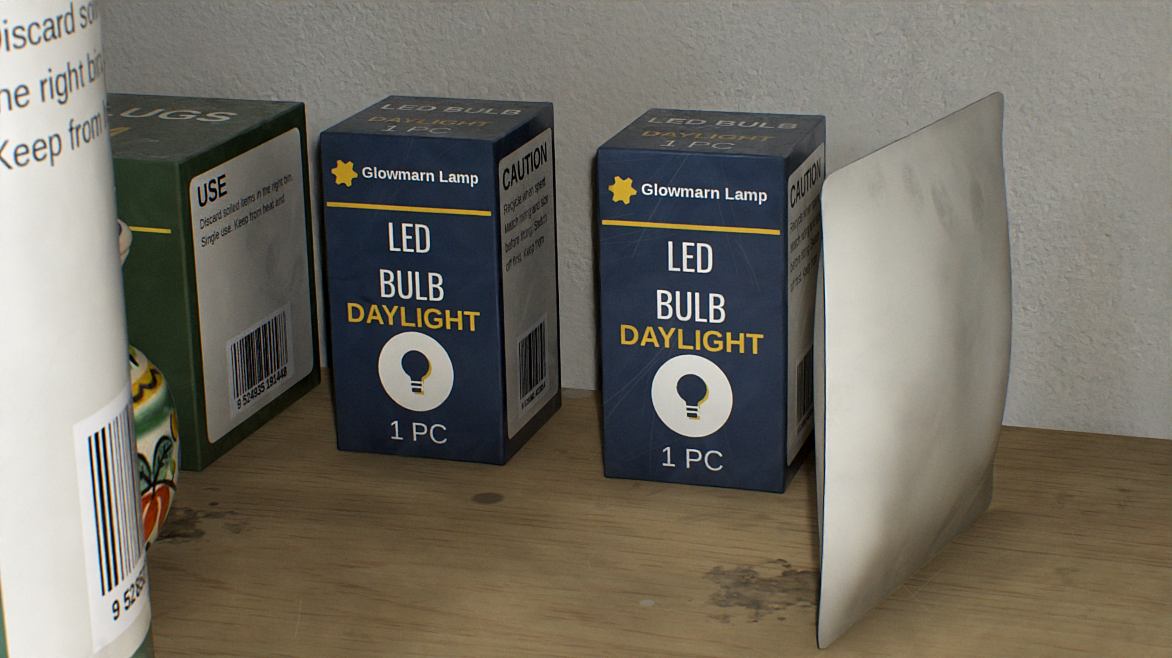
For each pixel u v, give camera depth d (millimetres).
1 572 529
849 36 841
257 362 854
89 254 539
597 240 894
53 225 524
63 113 523
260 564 741
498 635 687
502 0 878
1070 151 828
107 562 557
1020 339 853
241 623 699
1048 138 829
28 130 514
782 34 848
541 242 838
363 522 773
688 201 768
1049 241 839
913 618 691
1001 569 724
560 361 870
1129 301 836
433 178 795
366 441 833
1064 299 844
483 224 794
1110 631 680
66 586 544
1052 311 846
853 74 844
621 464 803
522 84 885
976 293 696
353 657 675
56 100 521
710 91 863
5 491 526
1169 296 831
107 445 553
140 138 823
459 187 793
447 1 885
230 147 822
